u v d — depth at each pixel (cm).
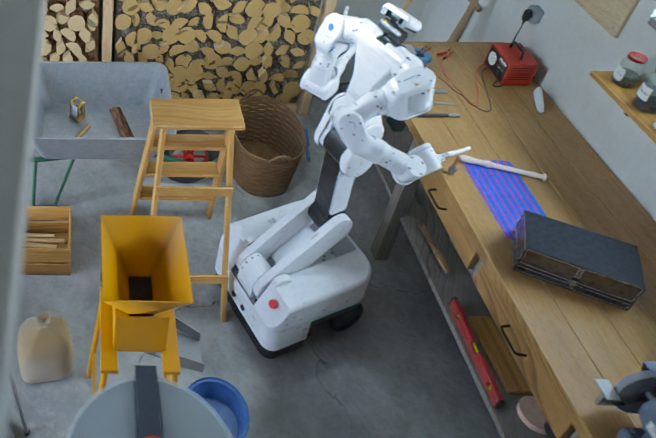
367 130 264.9
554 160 290.3
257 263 312.3
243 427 287.7
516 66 321.1
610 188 278.1
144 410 191.9
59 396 304.7
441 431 293.1
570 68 310.3
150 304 220.2
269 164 374.2
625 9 278.1
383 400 303.1
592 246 240.6
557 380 217.1
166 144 317.9
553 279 242.0
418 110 240.7
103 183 403.6
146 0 401.6
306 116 448.9
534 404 266.7
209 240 370.8
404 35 247.9
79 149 355.5
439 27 421.8
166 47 418.4
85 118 390.7
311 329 329.6
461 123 308.3
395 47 249.8
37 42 74.3
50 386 308.3
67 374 307.9
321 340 325.1
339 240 307.8
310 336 326.7
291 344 311.1
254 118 421.4
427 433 292.5
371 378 310.8
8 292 49.7
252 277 310.4
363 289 308.4
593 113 296.6
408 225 336.0
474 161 286.5
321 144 289.8
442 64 342.2
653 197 266.7
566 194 275.6
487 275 257.5
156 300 238.4
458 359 318.1
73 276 353.4
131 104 399.5
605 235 260.0
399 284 349.1
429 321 333.0
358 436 291.3
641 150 272.2
